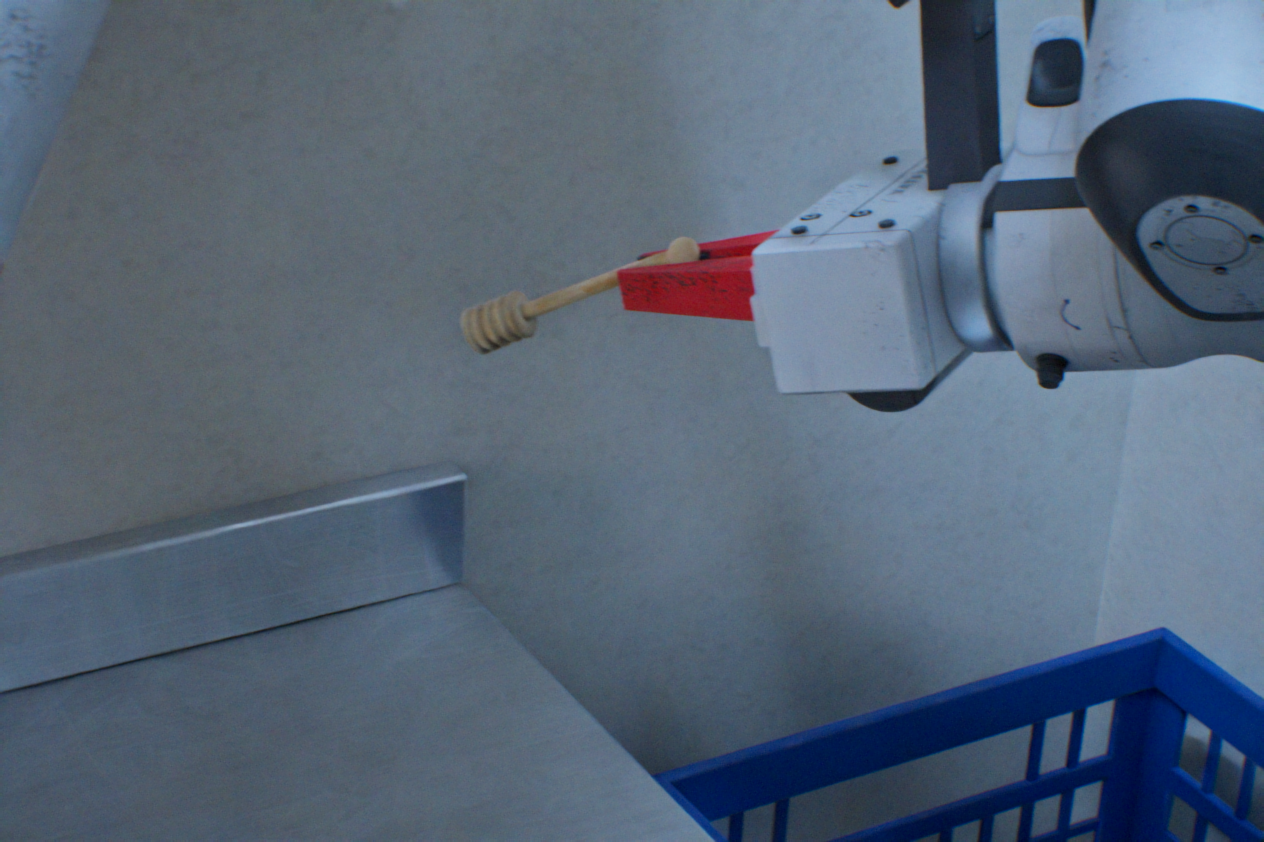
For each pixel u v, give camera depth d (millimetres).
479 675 1332
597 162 1365
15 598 1278
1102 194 946
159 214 1258
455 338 1366
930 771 1670
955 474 1576
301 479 1356
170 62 1229
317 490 1356
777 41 1388
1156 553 1628
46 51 655
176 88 1236
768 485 1509
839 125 1430
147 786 1239
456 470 1381
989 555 1617
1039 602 1655
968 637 1637
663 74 1362
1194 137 915
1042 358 1055
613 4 1331
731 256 1148
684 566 1503
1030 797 1567
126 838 1205
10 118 657
